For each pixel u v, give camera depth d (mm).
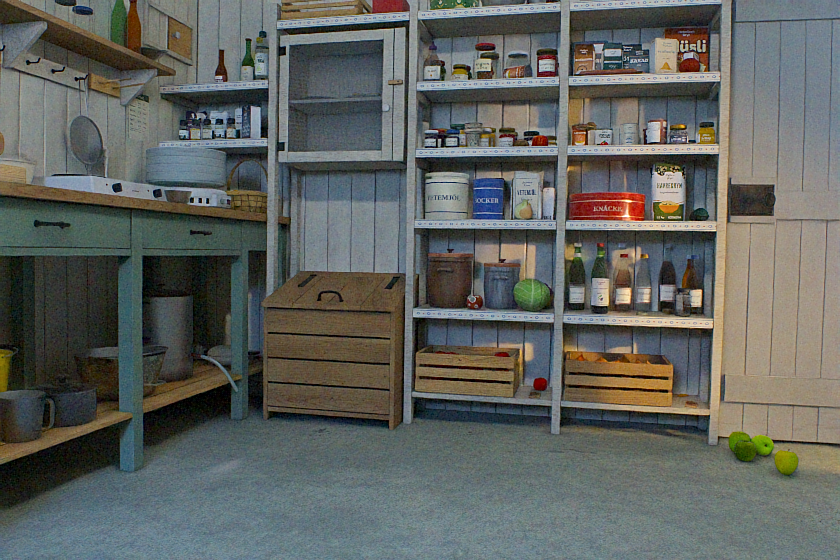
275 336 3007
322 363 2962
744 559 1682
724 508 2031
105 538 1746
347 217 3372
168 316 2783
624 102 3055
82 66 2718
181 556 1657
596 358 3092
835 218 2665
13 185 1720
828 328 2701
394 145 2995
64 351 2670
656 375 2767
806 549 1738
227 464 2387
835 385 2688
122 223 2198
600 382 2818
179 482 2189
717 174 2701
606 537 1816
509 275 3008
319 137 3081
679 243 3026
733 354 2788
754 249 2754
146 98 3120
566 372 2857
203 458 2449
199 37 3518
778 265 2735
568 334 3152
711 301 2945
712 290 3002
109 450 2515
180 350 2826
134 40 3031
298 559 1658
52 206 1899
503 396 2912
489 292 3033
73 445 2565
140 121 3081
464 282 3015
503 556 1695
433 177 3002
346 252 3381
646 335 3073
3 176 1718
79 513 1906
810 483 2258
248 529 1831
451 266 2996
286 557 1667
